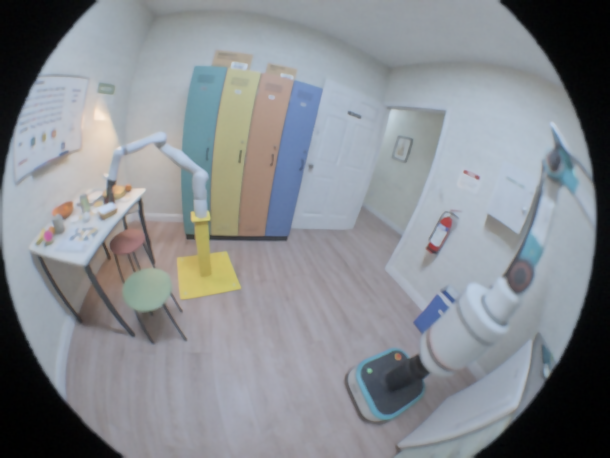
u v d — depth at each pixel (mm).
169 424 310
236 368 817
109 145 1042
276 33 1303
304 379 839
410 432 391
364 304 1529
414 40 968
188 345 845
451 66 986
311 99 1470
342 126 2030
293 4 898
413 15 599
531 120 382
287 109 1476
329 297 1551
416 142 2836
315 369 915
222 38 1169
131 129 1305
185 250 1642
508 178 696
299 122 1556
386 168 3630
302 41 1429
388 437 404
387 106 2042
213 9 875
